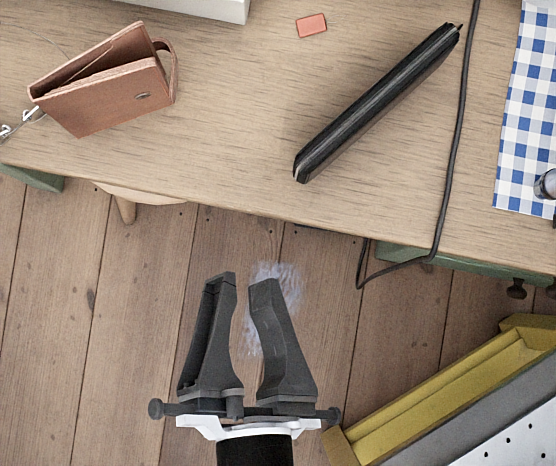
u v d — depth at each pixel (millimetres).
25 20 918
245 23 903
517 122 916
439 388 1518
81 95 758
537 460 1170
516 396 1183
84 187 1664
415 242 912
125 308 1656
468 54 914
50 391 1649
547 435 1171
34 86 738
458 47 919
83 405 1649
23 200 1663
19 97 915
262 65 918
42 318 1654
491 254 912
